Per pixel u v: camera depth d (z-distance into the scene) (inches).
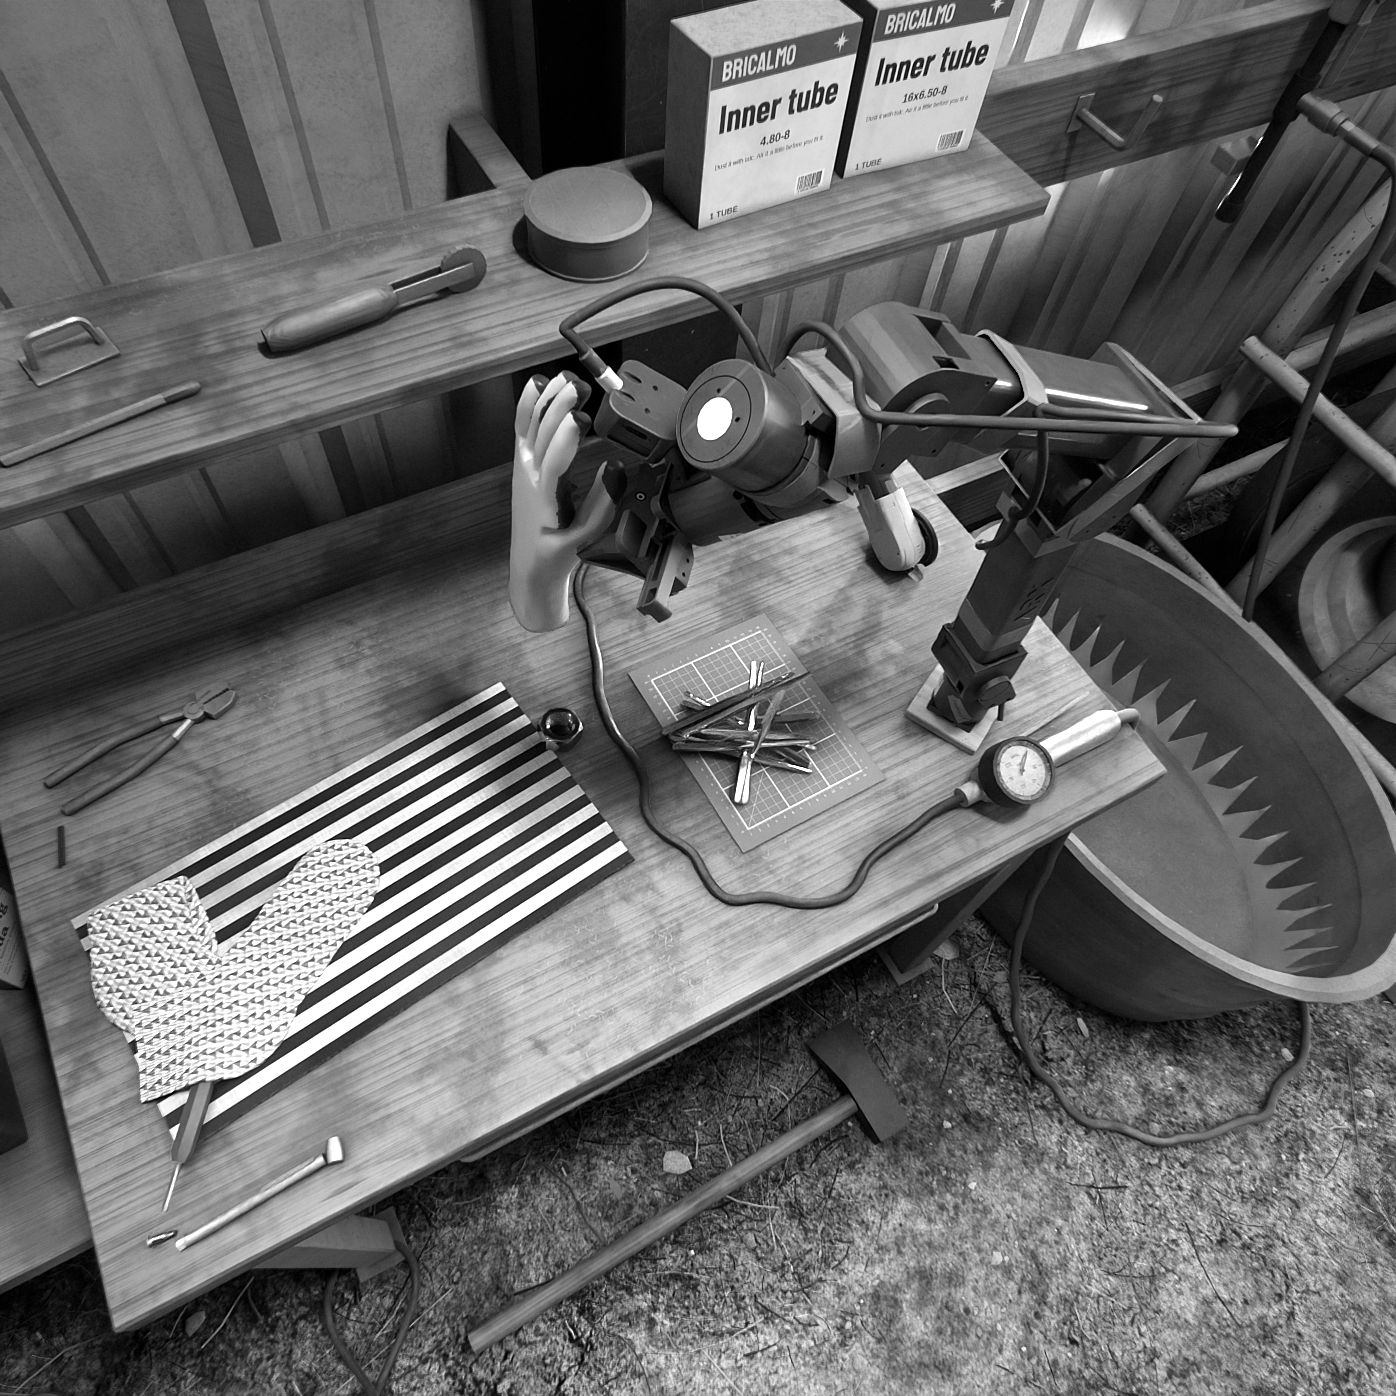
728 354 45.26
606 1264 58.96
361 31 34.60
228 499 47.98
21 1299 57.22
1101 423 19.71
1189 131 48.13
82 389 27.28
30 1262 39.64
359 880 36.87
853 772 40.74
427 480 53.45
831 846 39.16
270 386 27.79
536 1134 63.53
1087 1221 63.02
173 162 35.23
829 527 47.39
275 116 35.43
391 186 39.59
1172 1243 62.69
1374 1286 62.21
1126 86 43.55
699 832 39.09
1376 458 57.10
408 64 36.02
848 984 69.76
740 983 36.21
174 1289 30.27
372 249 31.06
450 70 36.90
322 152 37.06
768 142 31.24
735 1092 65.64
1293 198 73.19
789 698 42.32
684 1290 59.67
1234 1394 58.80
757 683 40.00
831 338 21.04
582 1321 58.52
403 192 39.98
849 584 45.74
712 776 40.23
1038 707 43.06
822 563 46.26
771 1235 61.48
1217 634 67.07
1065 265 65.49
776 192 33.07
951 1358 58.78
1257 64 46.58
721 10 29.20
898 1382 58.00
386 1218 60.37
